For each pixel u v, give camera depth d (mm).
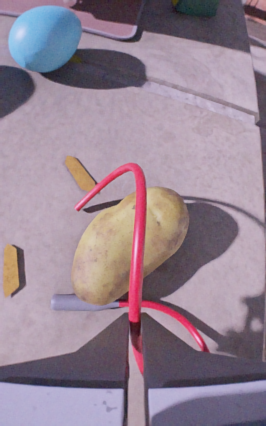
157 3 332
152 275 195
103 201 207
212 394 53
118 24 284
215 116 271
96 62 262
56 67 227
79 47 264
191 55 300
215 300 199
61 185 204
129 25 288
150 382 60
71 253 187
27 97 227
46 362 68
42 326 166
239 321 197
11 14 258
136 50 281
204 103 279
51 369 64
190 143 249
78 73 251
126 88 257
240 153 260
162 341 83
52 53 207
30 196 196
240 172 251
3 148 205
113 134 233
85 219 199
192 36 317
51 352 161
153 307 179
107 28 277
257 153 266
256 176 254
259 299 207
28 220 189
